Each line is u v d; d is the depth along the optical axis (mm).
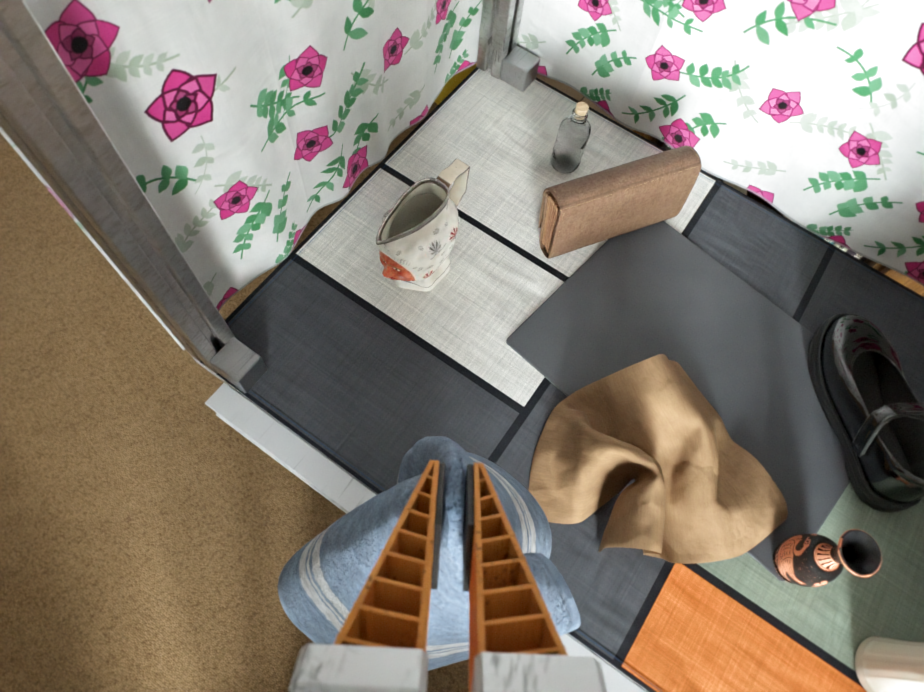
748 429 696
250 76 533
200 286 561
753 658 602
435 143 829
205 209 586
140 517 1274
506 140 841
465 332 721
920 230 735
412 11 682
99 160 393
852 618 624
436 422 675
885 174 700
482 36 840
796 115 716
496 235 778
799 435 697
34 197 1561
